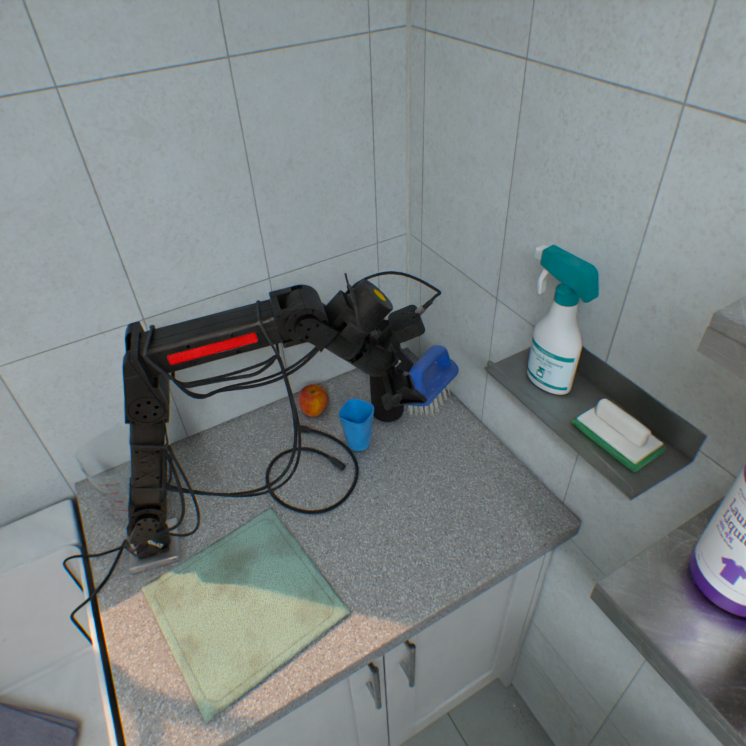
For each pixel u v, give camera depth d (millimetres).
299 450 851
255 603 949
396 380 858
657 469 759
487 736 1545
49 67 766
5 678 1142
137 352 740
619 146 699
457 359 1250
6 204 831
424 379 998
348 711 1120
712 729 513
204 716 824
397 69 1018
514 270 965
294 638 902
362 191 1124
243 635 910
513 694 1621
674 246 681
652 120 649
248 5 843
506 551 1004
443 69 944
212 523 1076
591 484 986
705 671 524
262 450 1207
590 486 990
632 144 683
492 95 864
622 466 766
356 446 1175
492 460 1159
